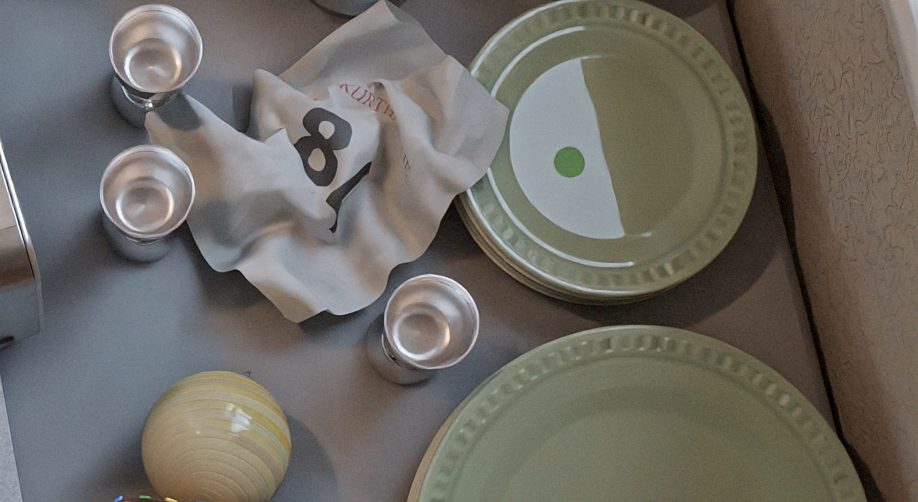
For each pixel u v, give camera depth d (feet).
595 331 3.621
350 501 3.740
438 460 3.569
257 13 3.950
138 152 3.608
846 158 3.606
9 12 3.948
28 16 3.946
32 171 3.877
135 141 3.891
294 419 3.773
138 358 3.797
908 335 3.469
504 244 3.704
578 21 3.811
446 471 3.570
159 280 3.831
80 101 3.908
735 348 3.615
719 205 3.732
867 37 3.430
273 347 3.803
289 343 3.805
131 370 3.792
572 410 3.624
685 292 3.831
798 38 3.727
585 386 3.621
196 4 3.954
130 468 3.751
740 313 3.822
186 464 3.503
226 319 3.815
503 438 3.599
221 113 3.905
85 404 3.777
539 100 3.800
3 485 3.735
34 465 3.751
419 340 3.637
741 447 3.617
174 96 3.825
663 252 3.715
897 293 3.486
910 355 3.474
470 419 3.589
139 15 3.672
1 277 3.148
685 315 3.821
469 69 3.778
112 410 3.775
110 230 3.788
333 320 3.815
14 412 3.773
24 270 3.150
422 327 3.642
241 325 3.812
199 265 3.838
